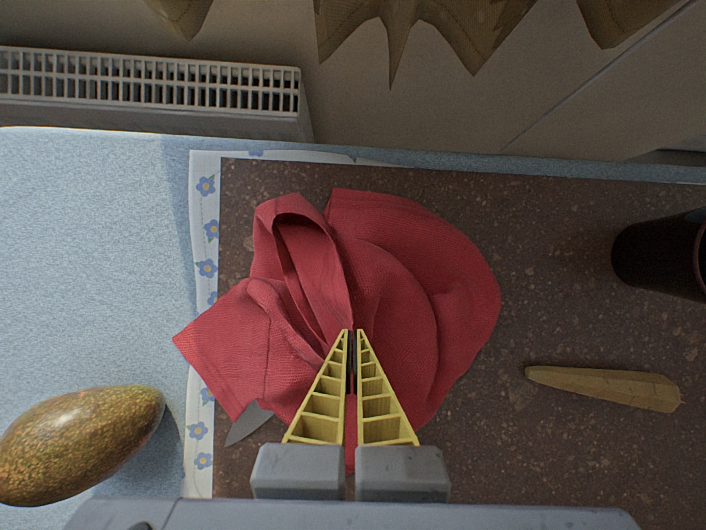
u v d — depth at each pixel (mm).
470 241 221
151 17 328
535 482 253
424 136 612
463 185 240
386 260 198
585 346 250
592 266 247
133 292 236
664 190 247
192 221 234
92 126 420
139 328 238
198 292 237
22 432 172
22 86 347
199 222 235
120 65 351
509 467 252
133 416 202
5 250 231
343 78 425
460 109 497
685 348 254
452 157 243
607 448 255
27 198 230
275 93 363
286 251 193
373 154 240
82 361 237
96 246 234
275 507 63
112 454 190
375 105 496
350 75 417
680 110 470
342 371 116
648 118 499
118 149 231
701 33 317
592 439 254
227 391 233
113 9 319
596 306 249
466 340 224
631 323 251
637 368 253
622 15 210
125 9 319
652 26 310
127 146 231
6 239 230
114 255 234
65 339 236
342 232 219
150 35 356
